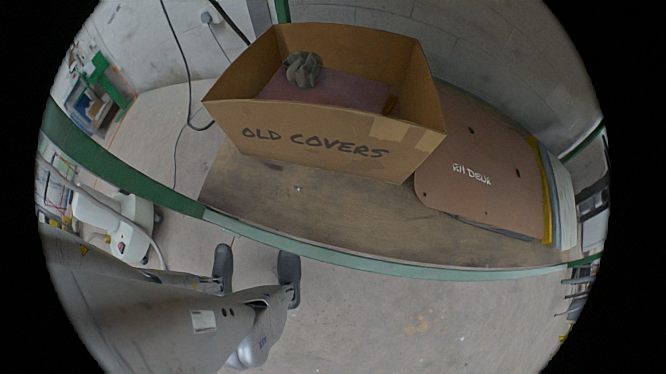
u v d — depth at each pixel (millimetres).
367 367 370
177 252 524
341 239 352
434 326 407
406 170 322
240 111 259
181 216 577
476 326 369
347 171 388
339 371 369
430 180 354
